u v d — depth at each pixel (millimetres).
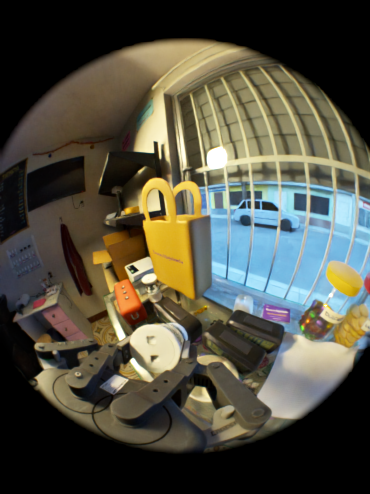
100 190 869
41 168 356
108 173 547
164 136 449
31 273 494
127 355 67
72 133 424
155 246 396
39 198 457
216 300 553
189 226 268
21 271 370
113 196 1100
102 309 1220
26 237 432
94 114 363
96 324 1087
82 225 948
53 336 494
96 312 1154
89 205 958
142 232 848
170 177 534
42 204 503
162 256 384
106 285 1250
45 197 511
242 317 200
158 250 389
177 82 203
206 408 271
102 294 1216
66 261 808
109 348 56
